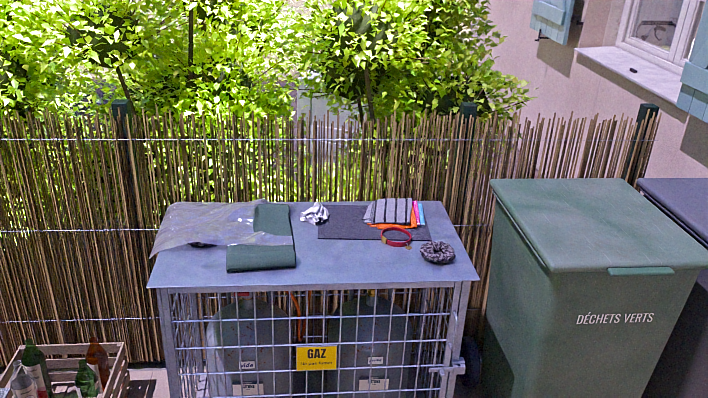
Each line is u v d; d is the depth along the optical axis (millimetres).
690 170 2761
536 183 2059
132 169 2089
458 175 2207
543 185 2046
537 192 1994
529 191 1999
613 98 3412
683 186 2082
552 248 1670
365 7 2175
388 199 2092
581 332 1756
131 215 2159
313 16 2299
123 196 2119
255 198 2177
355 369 1865
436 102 2357
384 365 1998
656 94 3012
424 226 1992
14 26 2223
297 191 2188
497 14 5302
